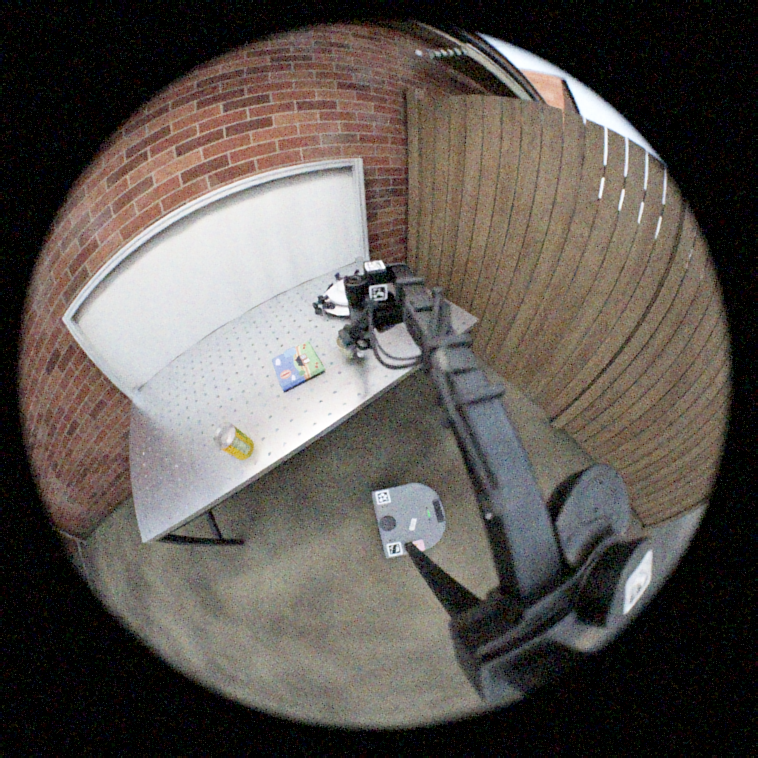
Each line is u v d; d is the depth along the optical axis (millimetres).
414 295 304
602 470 125
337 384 666
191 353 813
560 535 103
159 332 678
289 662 347
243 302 923
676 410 305
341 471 1156
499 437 164
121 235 314
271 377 696
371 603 685
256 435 567
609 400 753
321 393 648
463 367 208
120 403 656
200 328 836
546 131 281
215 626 408
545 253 746
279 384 676
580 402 932
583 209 442
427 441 1240
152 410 620
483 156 625
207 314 828
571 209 492
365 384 661
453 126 574
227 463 511
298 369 678
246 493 1057
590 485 122
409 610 645
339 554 866
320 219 888
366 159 815
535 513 120
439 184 937
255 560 804
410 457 1188
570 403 1021
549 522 112
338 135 629
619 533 71
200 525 881
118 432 684
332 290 899
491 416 177
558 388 1066
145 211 346
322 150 663
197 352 813
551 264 753
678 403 291
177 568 626
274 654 373
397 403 1410
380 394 667
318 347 768
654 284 303
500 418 175
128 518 721
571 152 279
